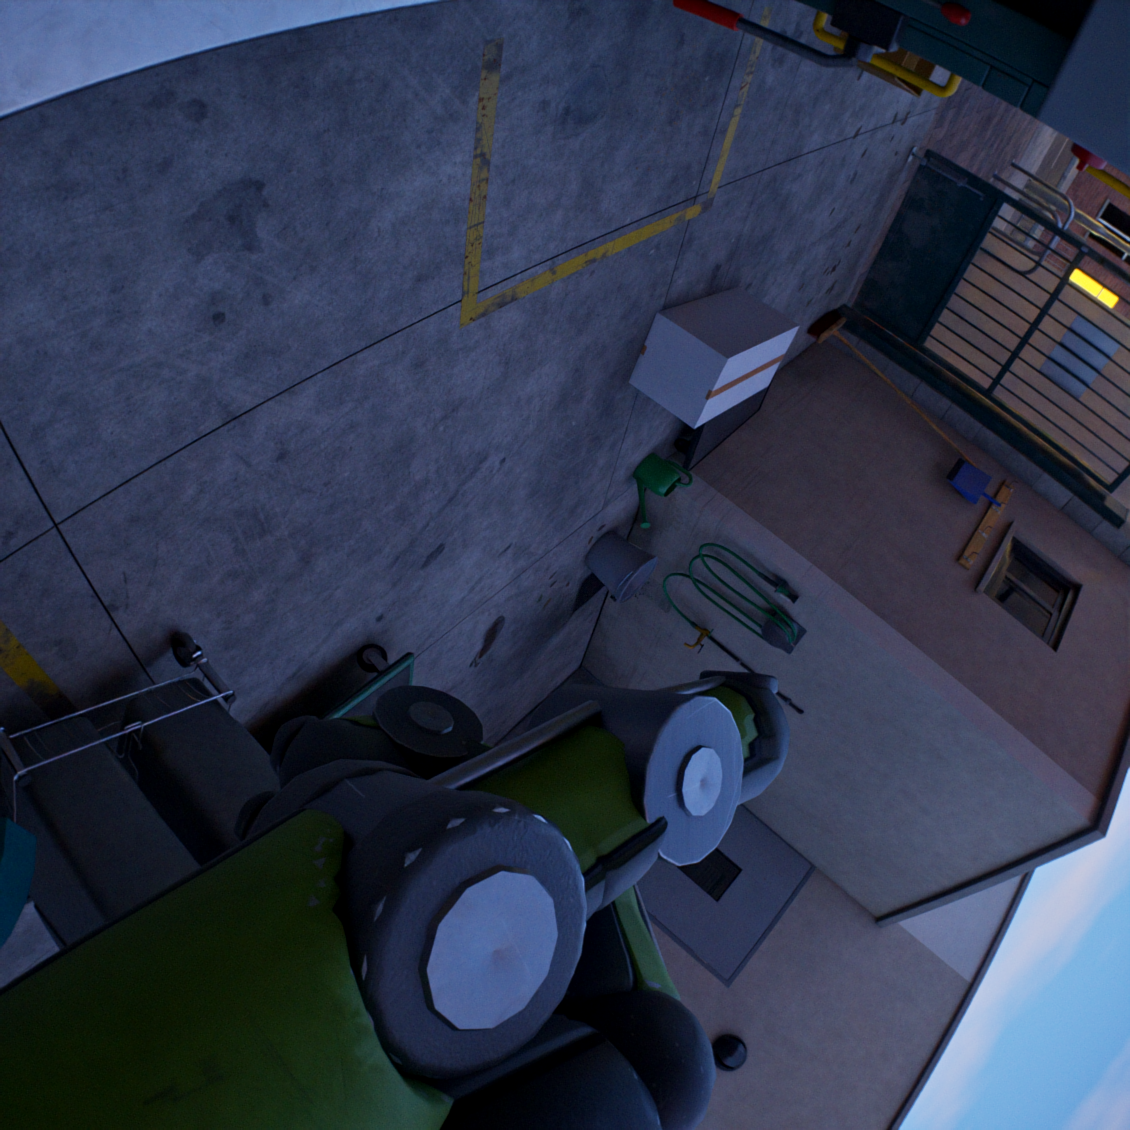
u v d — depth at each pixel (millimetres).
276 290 1248
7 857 949
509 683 4094
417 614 2603
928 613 3342
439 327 1680
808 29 1955
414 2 175
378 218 1318
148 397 1175
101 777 1259
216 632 1752
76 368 1025
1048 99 601
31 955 1918
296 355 1393
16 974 1906
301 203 1162
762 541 3439
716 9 1005
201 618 1672
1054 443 3875
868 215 3641
